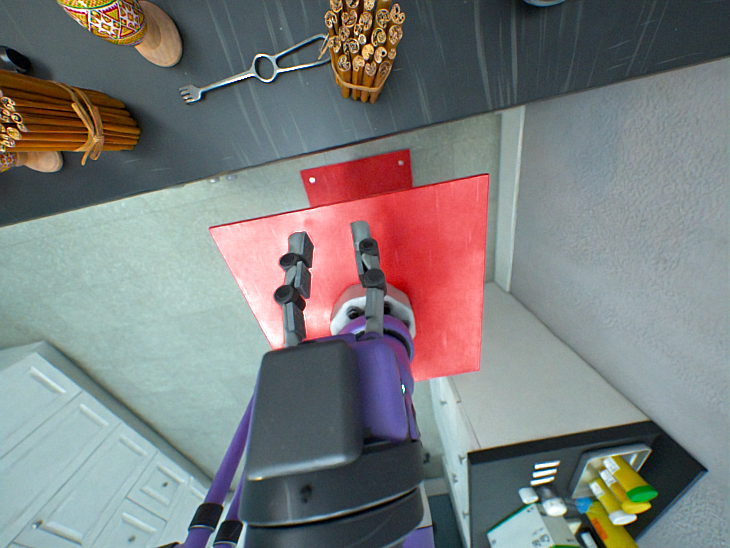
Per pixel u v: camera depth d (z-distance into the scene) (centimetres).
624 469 63.1
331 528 6.2
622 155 60.4
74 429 142.1
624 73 24.9
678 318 55.9
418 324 44.5
